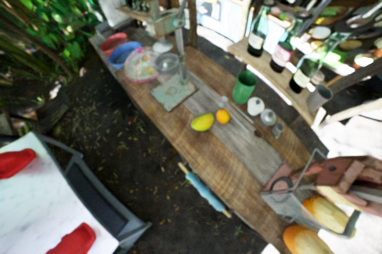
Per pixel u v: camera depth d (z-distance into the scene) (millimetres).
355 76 384
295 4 2333
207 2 1873
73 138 1791
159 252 1244
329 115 1755
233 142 819
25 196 743
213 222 1382
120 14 1239
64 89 2185
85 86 2133
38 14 1647
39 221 686
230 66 2101
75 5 2089
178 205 1470
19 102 2095
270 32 1525
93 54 2444
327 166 376
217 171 767
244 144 812
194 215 1423
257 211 671
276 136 801
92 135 1795
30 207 717
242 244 1239
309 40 1369
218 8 1843
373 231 1246
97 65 2300
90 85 2123
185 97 915
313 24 2218
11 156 785
